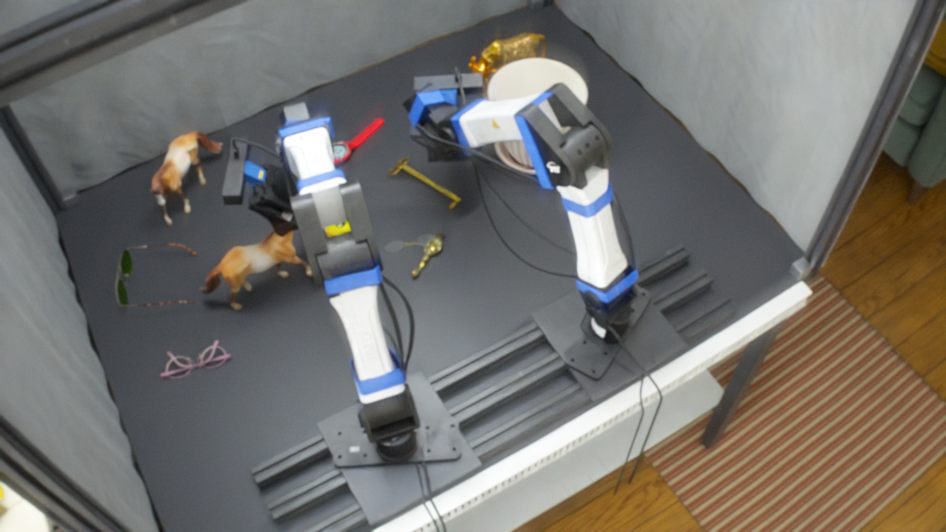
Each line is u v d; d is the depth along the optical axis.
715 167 1.696
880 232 2.641
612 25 1.840
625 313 1.367
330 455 1.345
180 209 1.660
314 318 1.502
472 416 1.354
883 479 2.130
